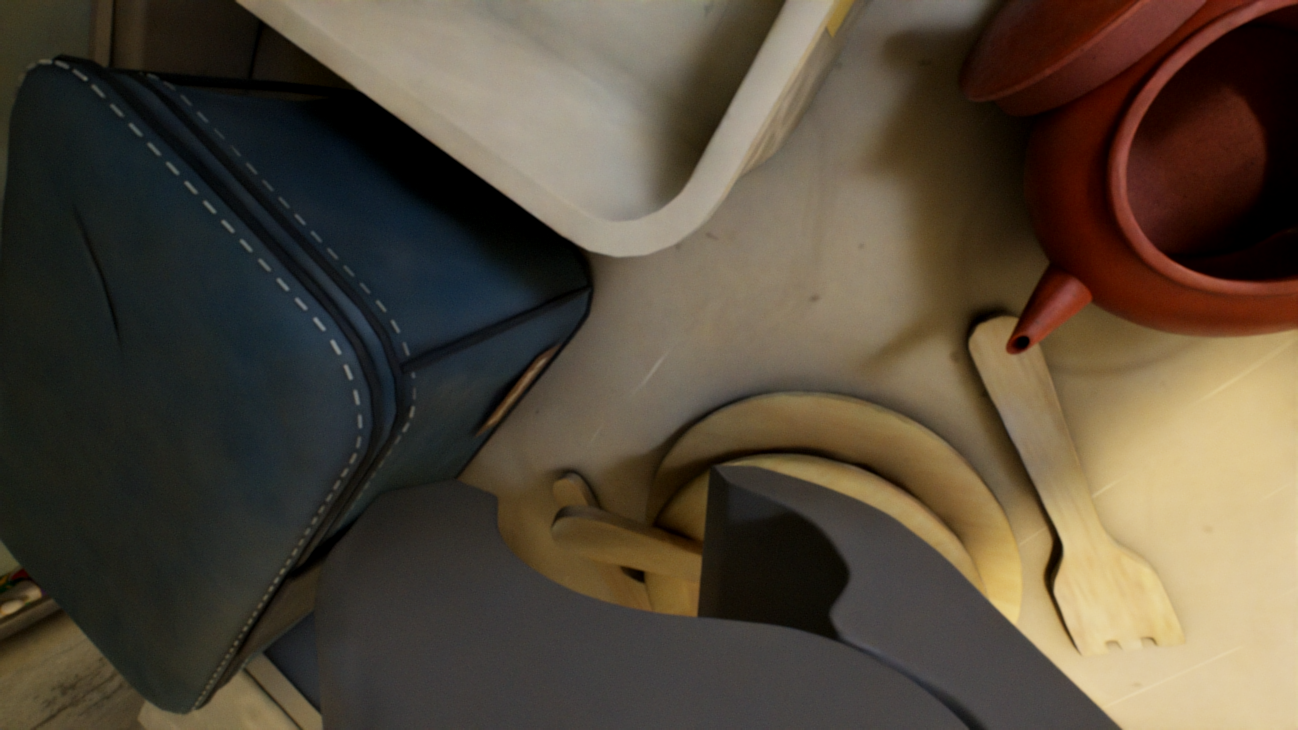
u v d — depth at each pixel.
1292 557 0.170
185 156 0.128
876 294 0.190
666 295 0.218
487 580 0.076
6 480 0.205
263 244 0.127
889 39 0.166
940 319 0.185
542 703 0.057
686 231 0.112
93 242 0.141
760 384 0.216
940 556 0.089
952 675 0.064
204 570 0.172
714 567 0.137
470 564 0.080
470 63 0.152
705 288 0.211
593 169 0.137
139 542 0.187
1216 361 0.162
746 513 0.120
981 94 0.132
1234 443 0.166
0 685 0.423
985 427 0.191
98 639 0.223
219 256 0.125
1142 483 0.178
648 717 0.056
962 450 0.196
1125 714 0.204
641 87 0.192
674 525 0.205
